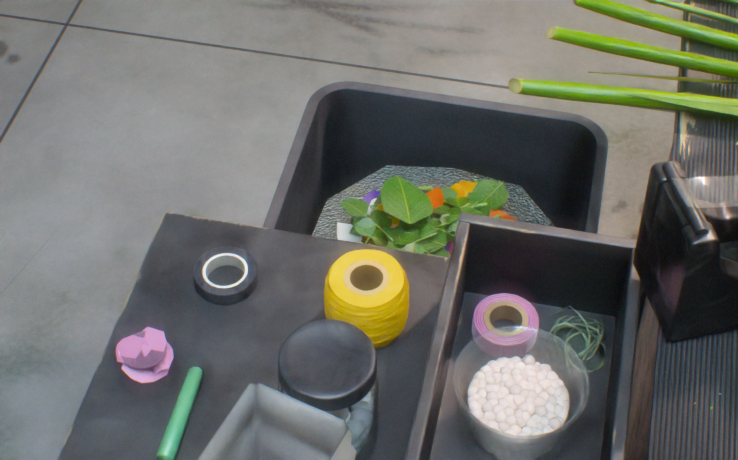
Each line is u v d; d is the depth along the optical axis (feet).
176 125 7.306
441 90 7.497
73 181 7.015
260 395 2.497
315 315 3.130
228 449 2.493
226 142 7.214
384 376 3.009
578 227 4.446
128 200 6.920
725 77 3.254
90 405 2.957
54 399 6.069
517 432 2.739
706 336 2.710
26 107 7.408
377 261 3.029
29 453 5.873
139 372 2.984
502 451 2.779
